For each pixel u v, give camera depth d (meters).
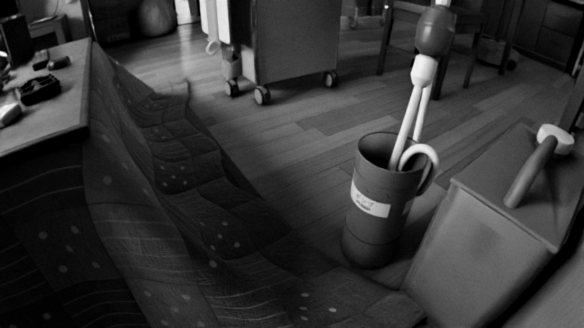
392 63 1.809
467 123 1.177
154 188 0.496
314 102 1.281
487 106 1.343
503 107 1.350
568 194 0.344
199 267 0.430
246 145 0.997
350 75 1.580
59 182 0.341
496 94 1.494
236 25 1.195
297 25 1.154
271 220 0.699
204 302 0.447
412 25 3.127
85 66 0.569
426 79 0.475
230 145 0.995
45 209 0.354
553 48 2.160
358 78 1.546
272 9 1.055
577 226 0.382
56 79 0.441
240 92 1.361
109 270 0.416
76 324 0.411
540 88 1.682
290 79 1.504
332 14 1.220
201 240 0.566
